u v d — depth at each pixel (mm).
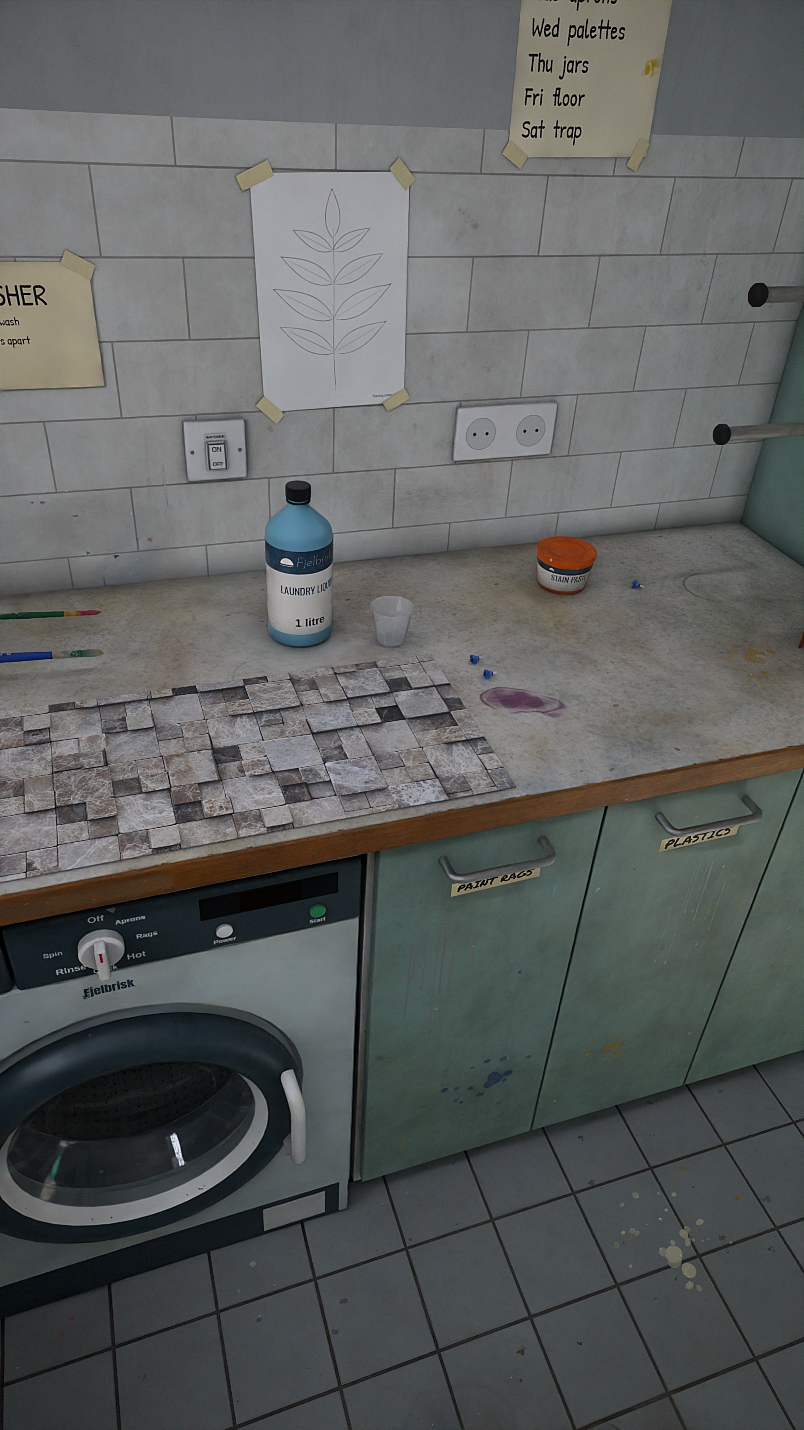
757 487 1712
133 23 1071
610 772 1139
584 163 1313
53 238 1161
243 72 1128
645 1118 1761
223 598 1424
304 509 1236
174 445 1350
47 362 1234
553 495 1605
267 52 1125
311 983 1207
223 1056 1157
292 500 1225
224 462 1366
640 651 1369
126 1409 1358
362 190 1239
